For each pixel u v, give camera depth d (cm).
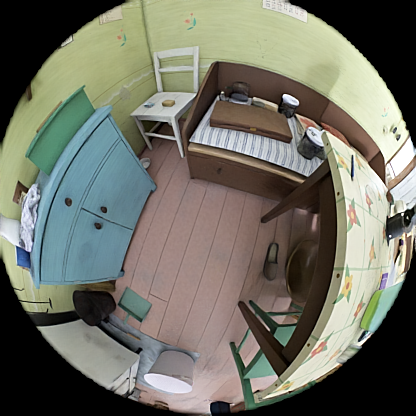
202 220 92.8
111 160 49.8
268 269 74.1
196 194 100.2
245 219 92.5
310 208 83.7
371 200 16.6
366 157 61.6
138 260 82.0
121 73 50.5
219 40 45.3
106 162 47.1
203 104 70.9
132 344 51.1
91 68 26.6
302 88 56.4
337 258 15.1
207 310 69.2
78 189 35.2
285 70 52.5
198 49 50.4
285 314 47.4
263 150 60.5
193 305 70.7
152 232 89.9
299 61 39.2
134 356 36.2
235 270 79.7
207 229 90.4
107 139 42.8
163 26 31.4
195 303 71.3
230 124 61.2
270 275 72.4
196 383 31.9
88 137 33.0
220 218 93.1
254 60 55.1
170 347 54.4
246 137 62.2
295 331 17.8
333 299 11.0
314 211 85.0
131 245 85.9
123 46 32.2
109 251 60.0
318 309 16.1
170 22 28.1
